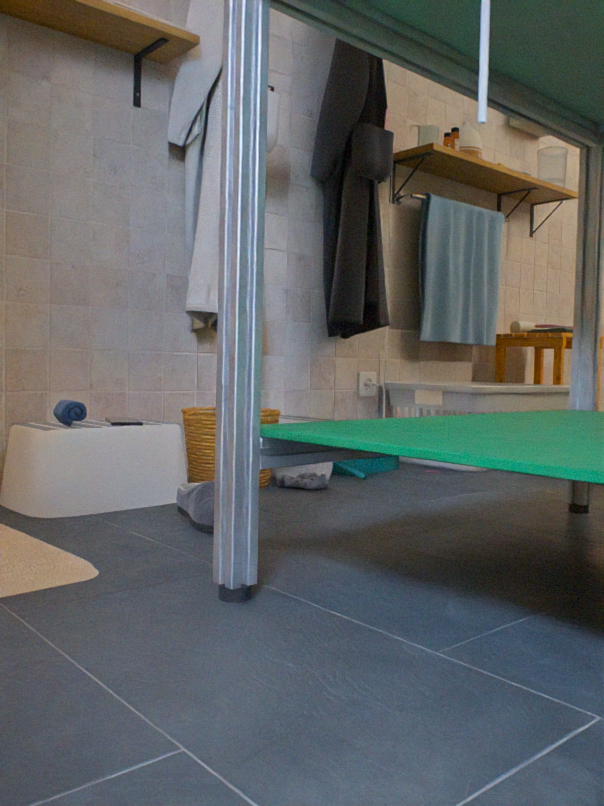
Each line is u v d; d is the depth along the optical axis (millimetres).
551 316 3187
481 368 2870
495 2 1060
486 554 1256
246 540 981
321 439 894
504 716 668
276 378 2196
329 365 2335
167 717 652
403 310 2551
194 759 584
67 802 521
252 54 949
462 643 849
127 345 1870
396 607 969
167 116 1909
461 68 1252
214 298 1836
